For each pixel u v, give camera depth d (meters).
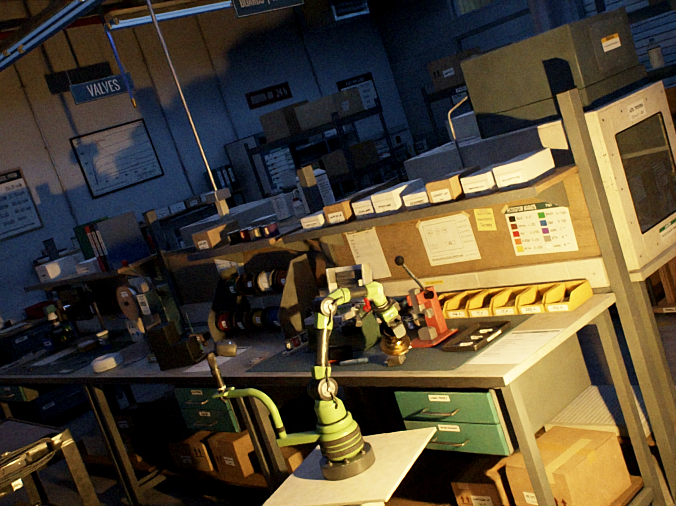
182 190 9.475
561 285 3.173
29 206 8.329
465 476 3.394
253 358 3.888
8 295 8.132
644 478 3.192
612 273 3.132
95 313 6.218
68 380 4.922
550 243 3.296
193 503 4.946
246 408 3.829
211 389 3.936
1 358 7.766
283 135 7.390
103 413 4.883
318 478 2.788
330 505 2.582
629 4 9.224
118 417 5.486
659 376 3.324
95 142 8.839
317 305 2.740
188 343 4.156
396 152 11.172
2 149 8.225
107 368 4.731
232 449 4.522
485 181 3.108
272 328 4.211
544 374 2.951
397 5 11.408
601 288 3.153
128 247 5.268
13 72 8.368
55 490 6.030
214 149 9.804
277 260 4.521
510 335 2.980
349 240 4.076
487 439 2.814
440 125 11.598
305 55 10.845
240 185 9.912
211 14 9.956
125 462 4.936
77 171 8.694
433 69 6.043
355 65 11.409
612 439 3.150
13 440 3.213
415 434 2.875
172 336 4.214
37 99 8.497
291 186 7.563
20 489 6.329
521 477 3.151
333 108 6.863
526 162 2.986
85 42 8.889
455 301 3.492
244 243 4.241
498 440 2.781
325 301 2.732
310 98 10.833
